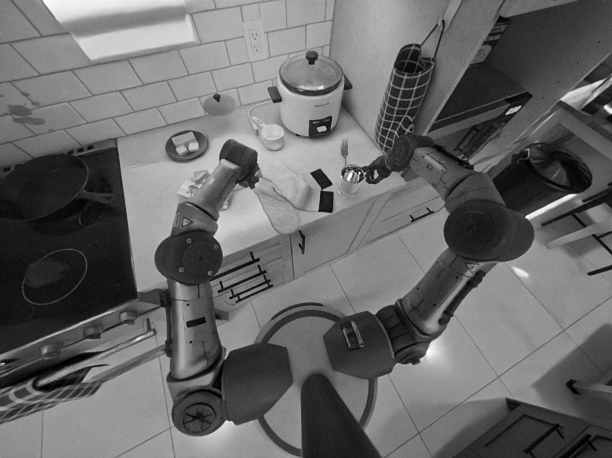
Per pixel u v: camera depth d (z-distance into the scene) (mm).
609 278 1607
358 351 364
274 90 776
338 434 132
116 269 617
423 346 382
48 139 748
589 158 2143
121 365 1069
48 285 592
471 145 945
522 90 819
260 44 778
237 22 707
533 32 868
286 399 339
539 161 1401
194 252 337
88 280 601
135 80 717
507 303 1506
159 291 705
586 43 765
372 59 716
